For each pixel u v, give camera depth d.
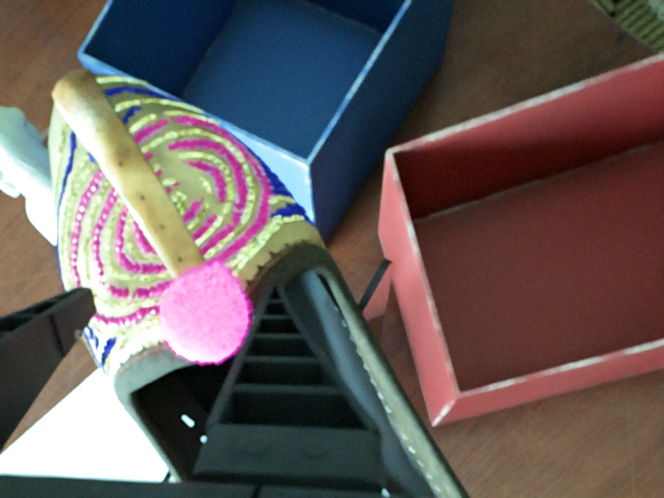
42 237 0.519
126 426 0.490
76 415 0.501
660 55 0.327
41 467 0.505
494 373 0.426
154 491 0.065
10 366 0.126
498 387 0.335
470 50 0.449
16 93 0.534
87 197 0.172
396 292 0.442
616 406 0.411
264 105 0.478
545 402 0.422
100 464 0.493
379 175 0.458
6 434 0.126
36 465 0.506
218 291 0.136
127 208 0.167
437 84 0.452
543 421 0.421
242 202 0.162
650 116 0.380
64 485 0.067
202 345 0.141
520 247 0.428
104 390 0.497
